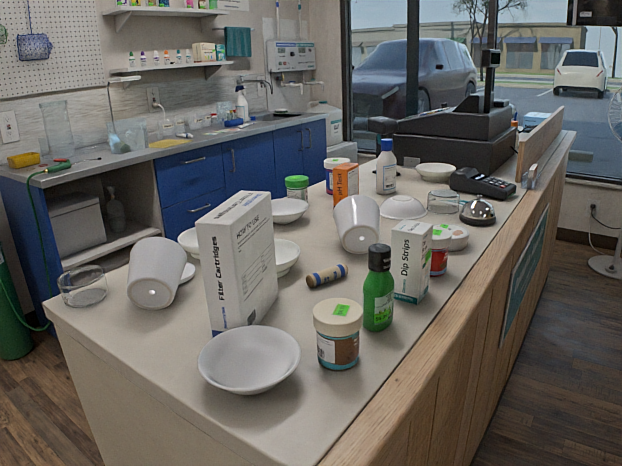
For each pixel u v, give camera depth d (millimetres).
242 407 481
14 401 1677
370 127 1393
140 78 2263
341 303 544
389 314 611
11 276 2073
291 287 741
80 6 2083
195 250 832
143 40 2451
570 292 2348
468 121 1357
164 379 527
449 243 735
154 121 2621
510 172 1401
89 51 2182
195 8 2701
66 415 1616
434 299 683
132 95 2461
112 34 2284
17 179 1746
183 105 2777
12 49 1860
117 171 2255
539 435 1443
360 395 492
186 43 2704
